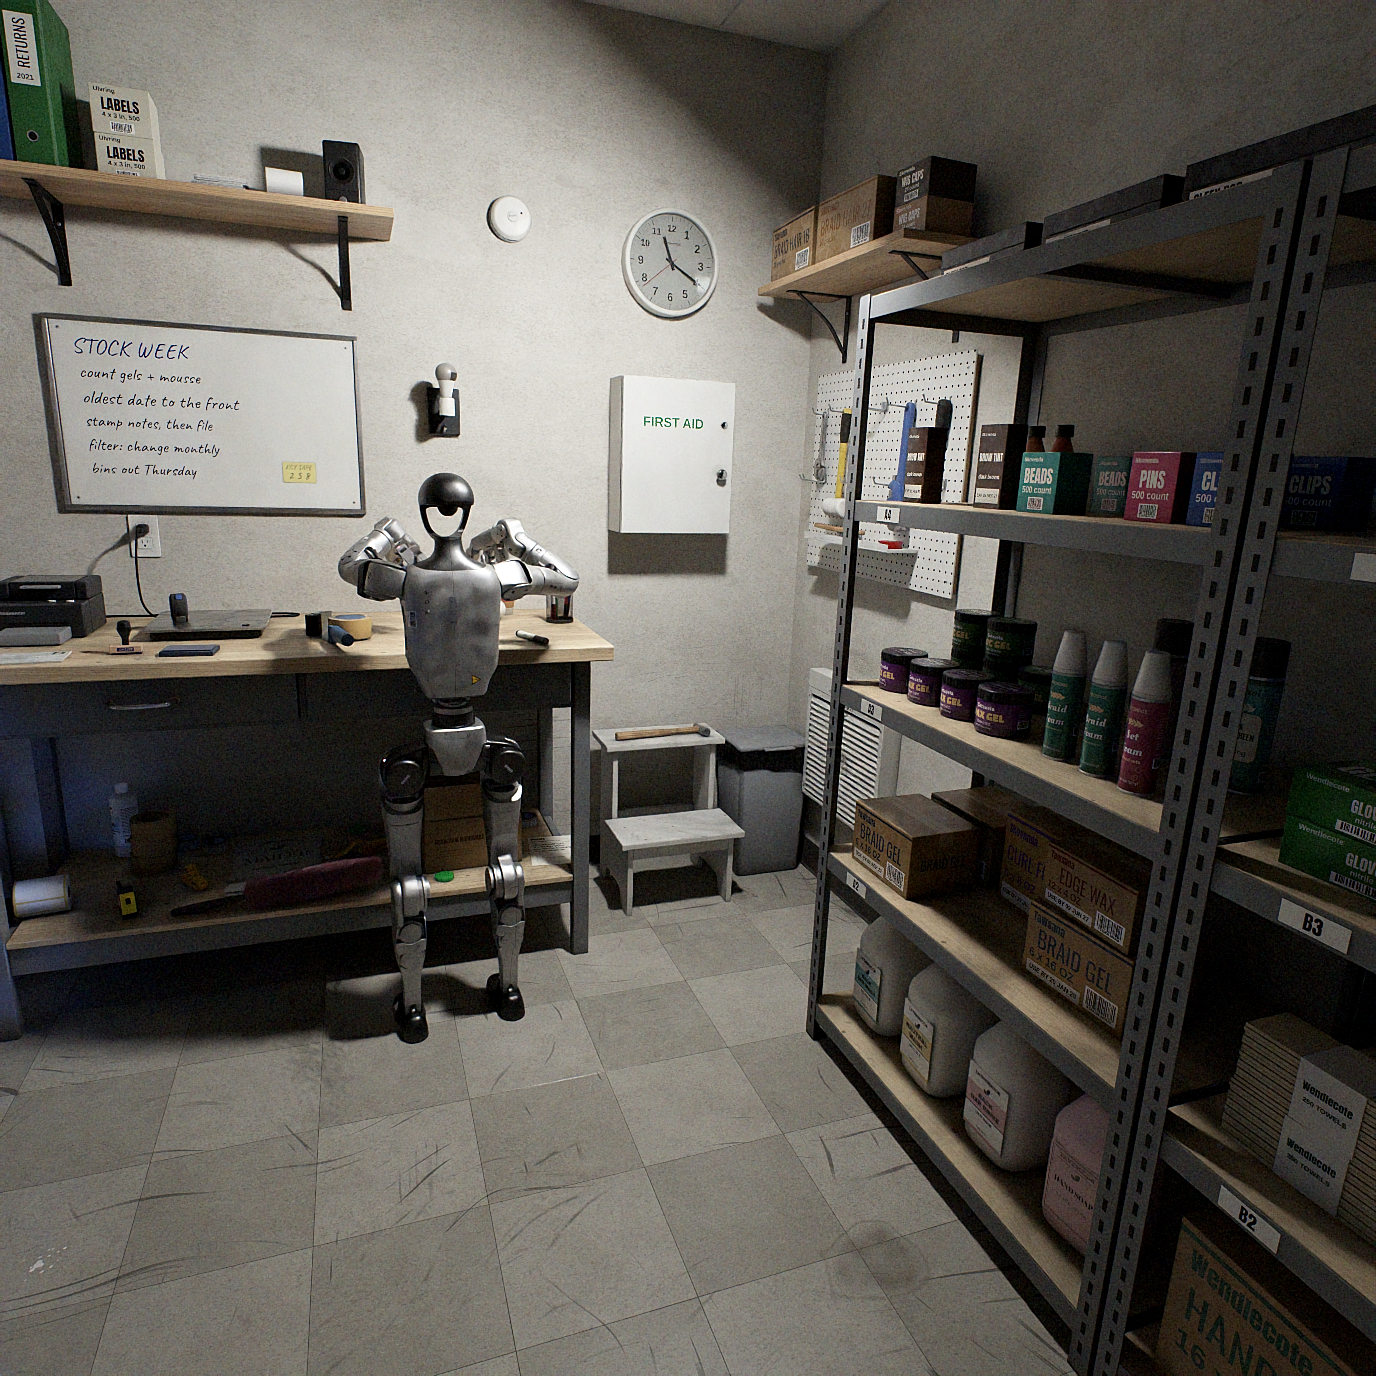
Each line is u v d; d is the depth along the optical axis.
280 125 2.340
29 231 2.217
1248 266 1.411
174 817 2.435
